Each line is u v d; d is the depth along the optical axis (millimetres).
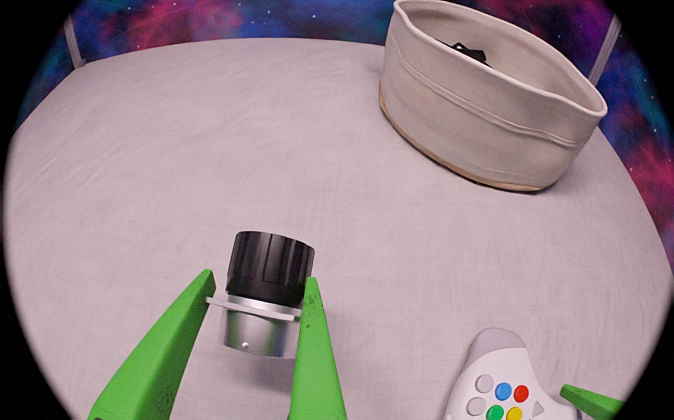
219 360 186
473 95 241
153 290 210
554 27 416
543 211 302
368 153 326
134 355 78
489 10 430
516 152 267
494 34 392
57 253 209
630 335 204
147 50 505
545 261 261
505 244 269
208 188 278
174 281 218
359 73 441
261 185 286
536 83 402
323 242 255
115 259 220
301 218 267
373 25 495
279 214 268
